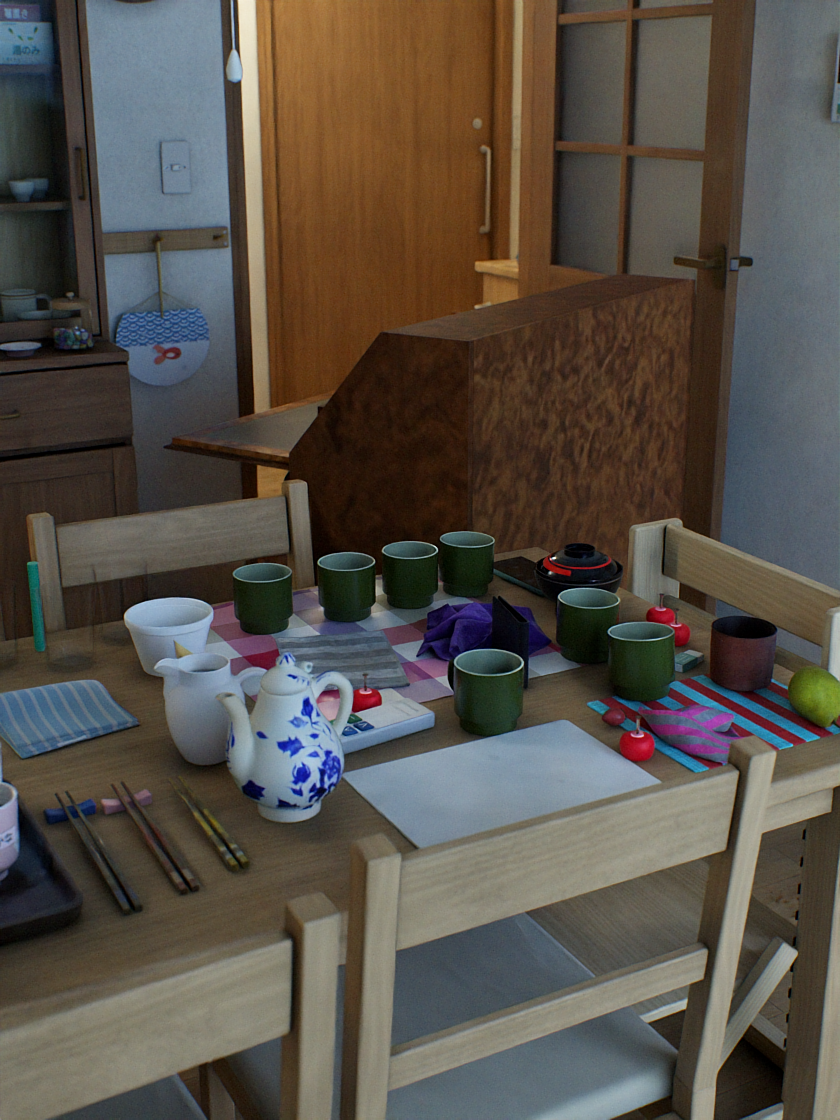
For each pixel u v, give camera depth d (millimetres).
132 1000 1046
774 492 3658
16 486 3253
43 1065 1026
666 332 3312
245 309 3899
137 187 3668
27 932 1296
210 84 3685
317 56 5738
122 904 1346
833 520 3488
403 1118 1499
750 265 3524
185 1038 1087
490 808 1532
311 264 5973
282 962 1109
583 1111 1524
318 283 6012
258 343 5905
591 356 3010
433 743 1690
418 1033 1634
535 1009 1374
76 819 1517
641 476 3333
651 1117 1634
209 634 2024
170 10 3586
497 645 1906
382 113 5940
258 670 1639
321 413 2816
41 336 3329
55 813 1506
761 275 3577
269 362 5944
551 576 2061
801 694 1720
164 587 4013
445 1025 1647
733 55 3342
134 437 3849
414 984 1723
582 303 3027
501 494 2786
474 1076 1563
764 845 2948
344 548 2876
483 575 2155
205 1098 1752
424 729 1721
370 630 2037
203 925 1325
